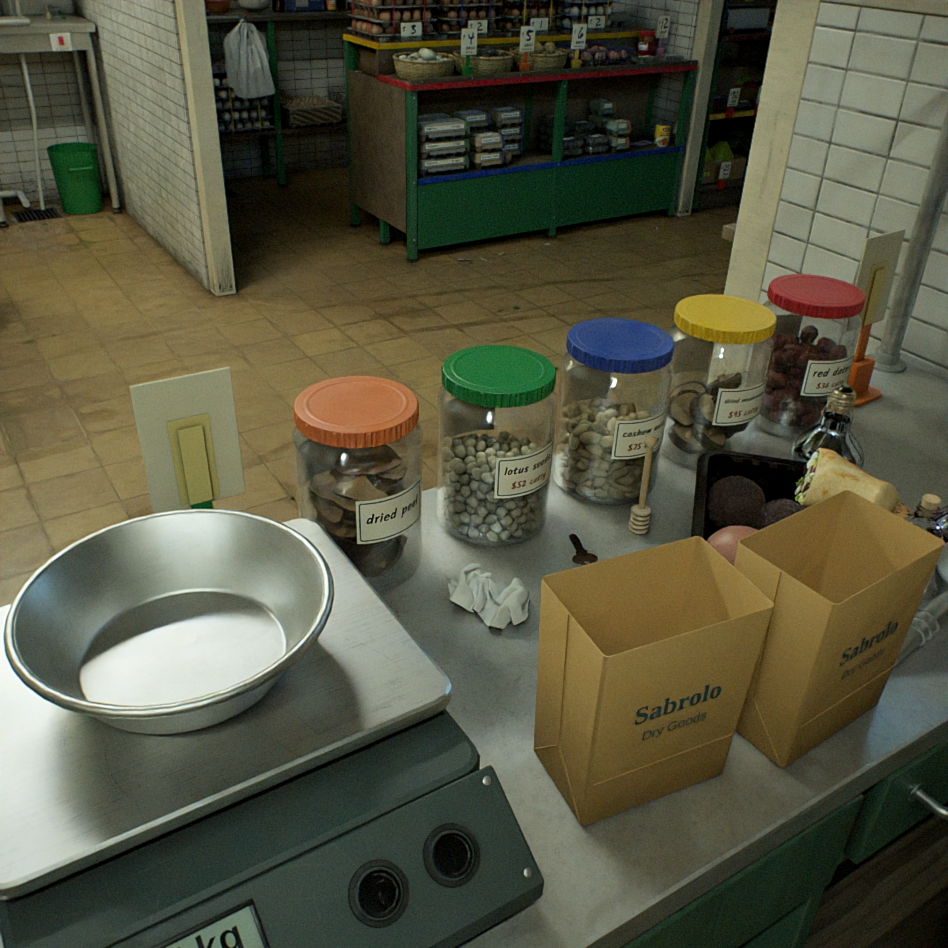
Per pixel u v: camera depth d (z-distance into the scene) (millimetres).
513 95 4330
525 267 4131
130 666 631
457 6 4054
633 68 4288
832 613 610
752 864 667
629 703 591
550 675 641
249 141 5191
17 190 4648
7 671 629
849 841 796
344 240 4373
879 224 1331
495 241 4432
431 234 4134
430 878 557
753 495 924
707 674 611
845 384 1015
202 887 519
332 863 543
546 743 675
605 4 4478
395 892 545
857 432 1154
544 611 626
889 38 1247
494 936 578
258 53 4633
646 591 673
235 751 577
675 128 4729
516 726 726
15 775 556
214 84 4696
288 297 3736
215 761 570
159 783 554
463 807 582
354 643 663
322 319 3555
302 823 557
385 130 4018
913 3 1205
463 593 841
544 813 657
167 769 563
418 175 4027
